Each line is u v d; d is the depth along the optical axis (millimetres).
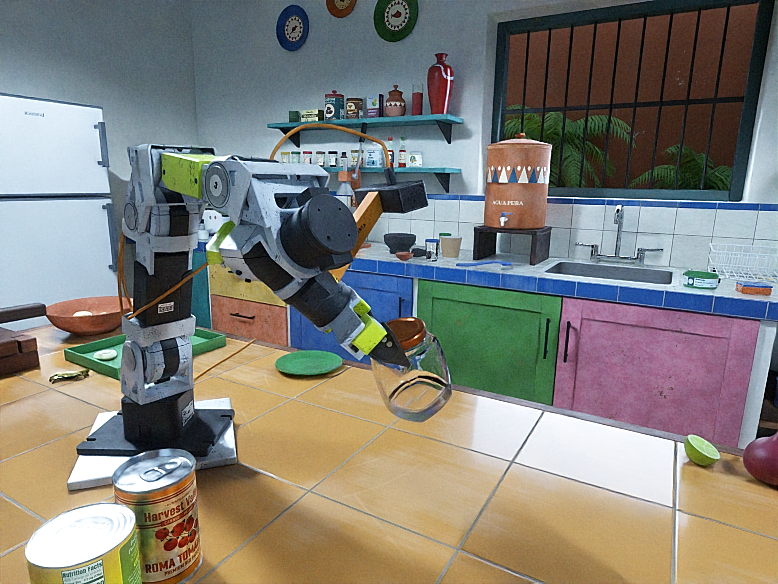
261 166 456
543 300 2020
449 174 2770
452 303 2232
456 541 545
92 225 2457
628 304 1870
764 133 2064
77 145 2352
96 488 627
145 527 453
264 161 502
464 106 2667
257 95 3351
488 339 2177
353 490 632
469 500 616
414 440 757
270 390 929
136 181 586
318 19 3015
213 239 497
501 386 2186
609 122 2511
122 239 646
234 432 772
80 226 2408
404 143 2879
